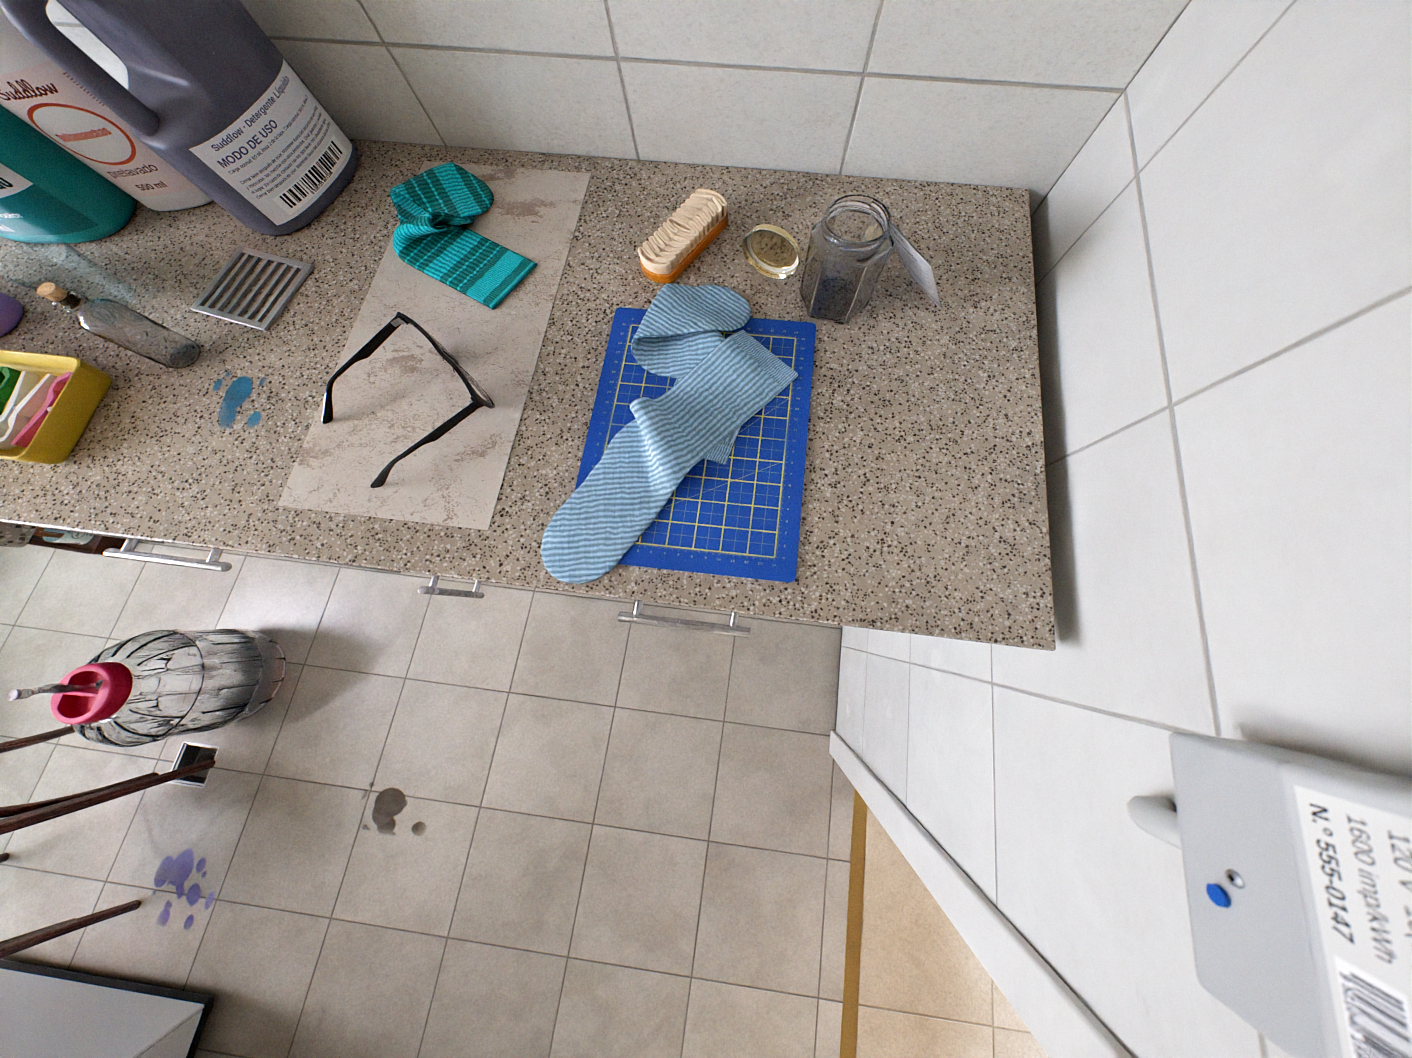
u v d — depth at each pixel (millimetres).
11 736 1216
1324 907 178
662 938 1069
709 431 435
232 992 1055
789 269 485
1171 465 331
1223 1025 255
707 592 404
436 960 1065
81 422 455
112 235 530
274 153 470
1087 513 406
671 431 417
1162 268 360
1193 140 347
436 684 1234
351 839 1136
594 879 1104
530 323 485
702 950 1061
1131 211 400
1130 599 350
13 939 935
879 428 445
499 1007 1039
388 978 1057
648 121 507
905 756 728
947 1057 1001
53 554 1354
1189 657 300
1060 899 380
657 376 463
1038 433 441
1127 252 399
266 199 486
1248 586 271
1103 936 336
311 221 528
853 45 419
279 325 491
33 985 1002
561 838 1129
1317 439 246
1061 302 482
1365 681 216
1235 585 278
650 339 469
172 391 471
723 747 1179
